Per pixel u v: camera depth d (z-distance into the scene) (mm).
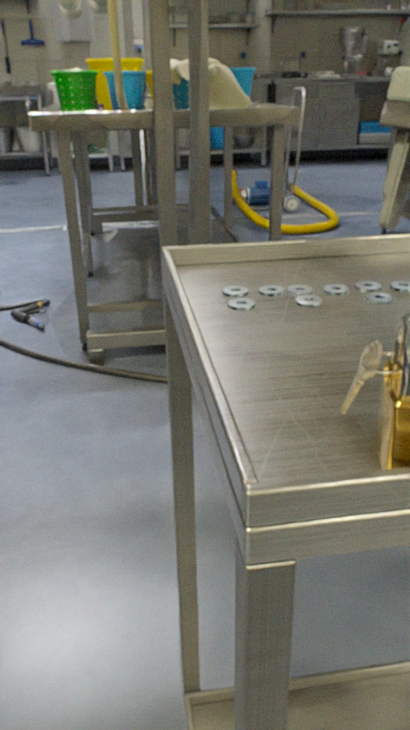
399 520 282
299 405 371
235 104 2247
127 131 6660
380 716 878
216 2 6729
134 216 4195
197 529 1468
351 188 5636
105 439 1835
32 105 6882
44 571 1352
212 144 6880
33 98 6271
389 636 1182
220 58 6971
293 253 654
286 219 4507
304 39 7020
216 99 2229
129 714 1047
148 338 2278
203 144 2017
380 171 6542
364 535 283
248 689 316
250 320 498
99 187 5908
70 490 1613
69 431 1880
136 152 4022
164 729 1022
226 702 901
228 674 1113
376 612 1235
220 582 1314
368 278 593
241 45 6947
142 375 2172
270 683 316
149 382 2169
